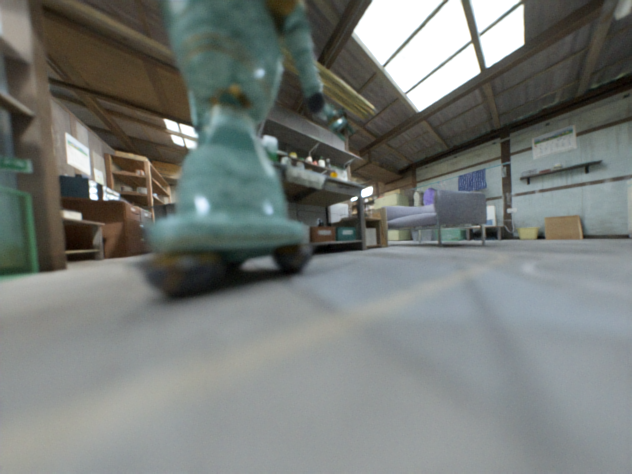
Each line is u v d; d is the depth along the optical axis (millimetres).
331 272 543
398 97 1905
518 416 101
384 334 191
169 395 124
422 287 356
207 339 194
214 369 148
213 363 155
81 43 1031
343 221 1649
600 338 171
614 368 134
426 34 1337
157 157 3224
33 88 740
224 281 474
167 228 312
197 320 242
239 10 401
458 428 96
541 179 2041
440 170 2936
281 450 89
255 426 101
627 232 1634
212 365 152
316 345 176
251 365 151
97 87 1321
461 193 1366
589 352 152
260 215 420
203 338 196
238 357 162
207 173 378
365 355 158
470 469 80
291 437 95
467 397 117
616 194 1666
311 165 1492
